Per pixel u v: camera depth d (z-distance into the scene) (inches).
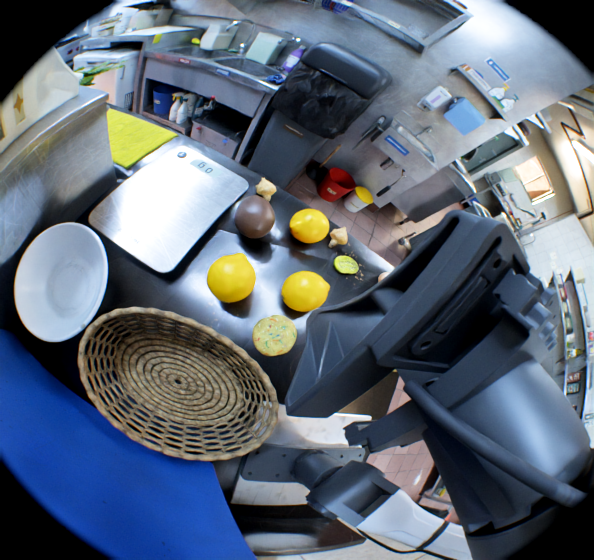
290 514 8.06
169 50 22.58
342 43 28.70
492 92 23.98
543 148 81.62
